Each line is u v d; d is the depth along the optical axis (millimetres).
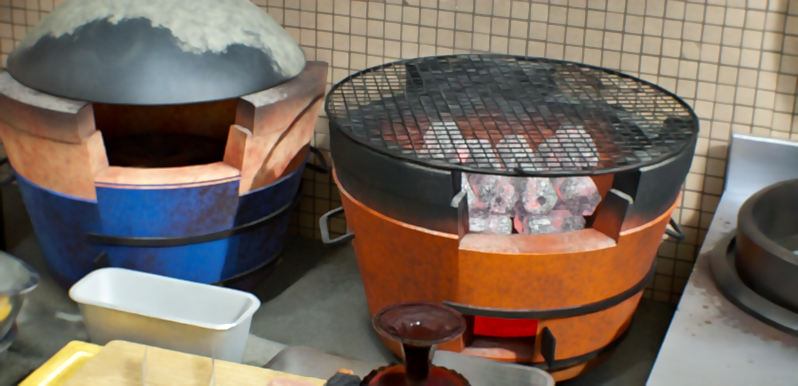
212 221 1633
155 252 1632
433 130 1496
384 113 1550
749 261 1434
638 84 1676
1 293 1421
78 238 1644
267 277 1780
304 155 1729
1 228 1852
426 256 1473
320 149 1928
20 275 1553
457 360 1485
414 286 1508
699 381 1274
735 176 1705
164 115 1895
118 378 1422
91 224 1622
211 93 1579
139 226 1612
